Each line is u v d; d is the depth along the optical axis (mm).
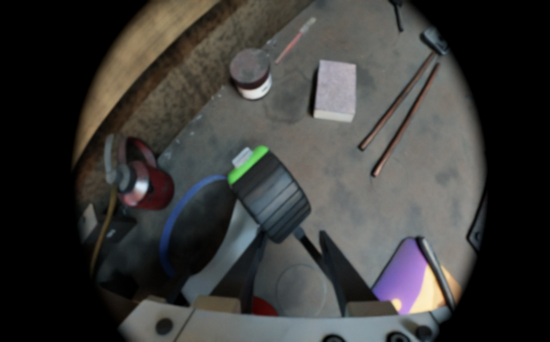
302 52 373
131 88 248
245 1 301
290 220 128
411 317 58
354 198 305
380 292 269
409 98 334
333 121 335
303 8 426
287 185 122
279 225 125
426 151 310
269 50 378
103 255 319
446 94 330
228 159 337
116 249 319
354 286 92
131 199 257
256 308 243
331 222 300
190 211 322
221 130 350
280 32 389
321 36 379
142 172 264
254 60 316
